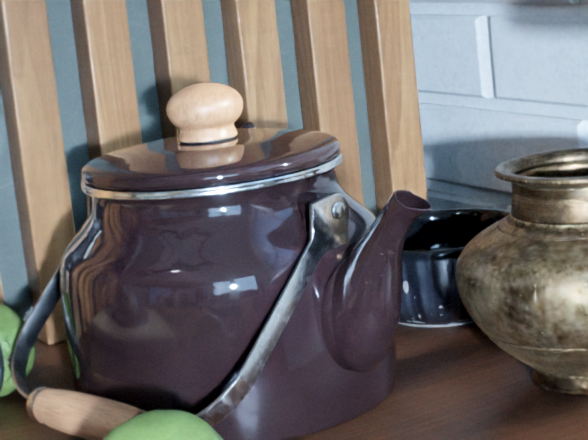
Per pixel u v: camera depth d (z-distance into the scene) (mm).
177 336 755
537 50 1068
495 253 781
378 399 810
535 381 816
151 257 763
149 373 765
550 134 1074
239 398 730
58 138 991
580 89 1033
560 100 1056
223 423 763
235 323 752
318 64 1083
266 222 770
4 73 980
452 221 1034
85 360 797
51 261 999
